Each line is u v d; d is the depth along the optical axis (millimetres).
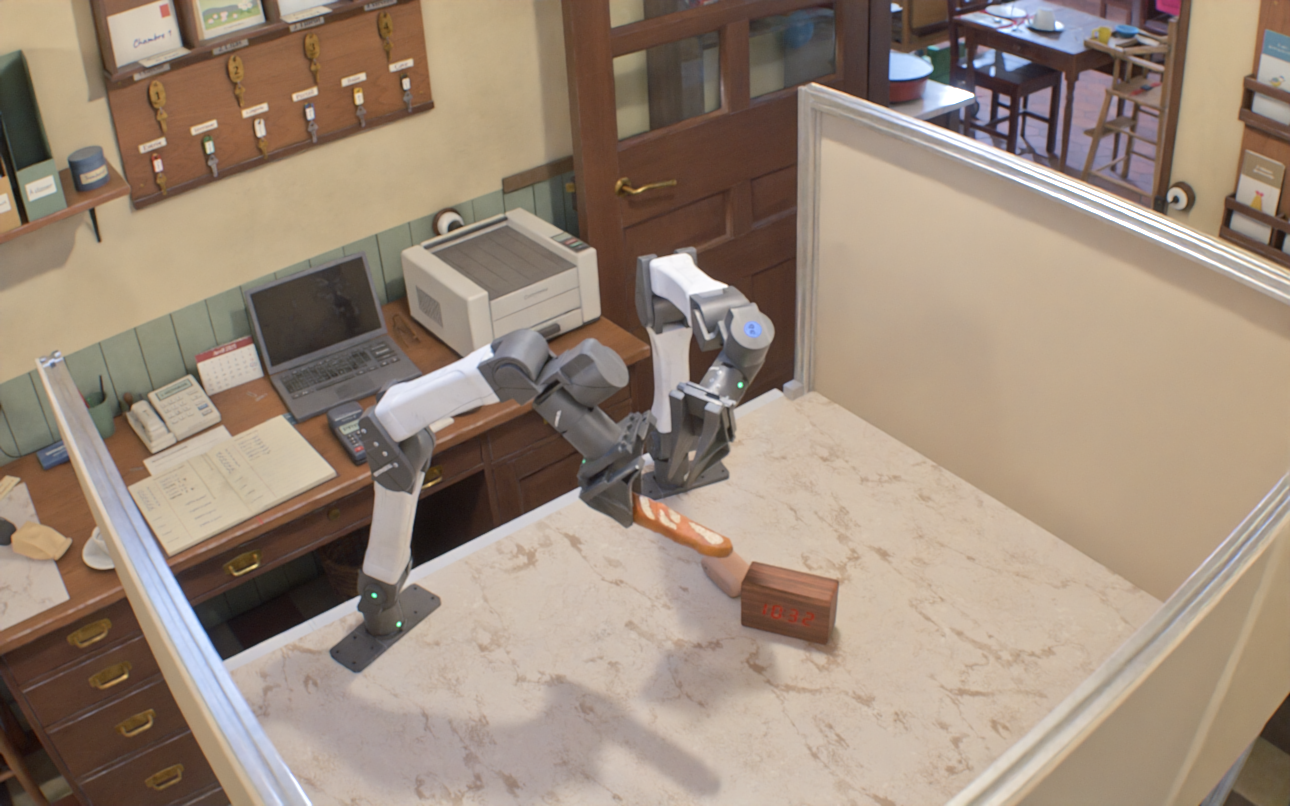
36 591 2044
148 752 2288
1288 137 2178
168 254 2511
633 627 1754
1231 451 1500
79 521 2234
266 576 3073
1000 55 5488
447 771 1524
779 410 2224
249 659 1716
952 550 1856
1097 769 828
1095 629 1673
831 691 1618
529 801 1477
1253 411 1445
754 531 1930
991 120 5804
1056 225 1630
